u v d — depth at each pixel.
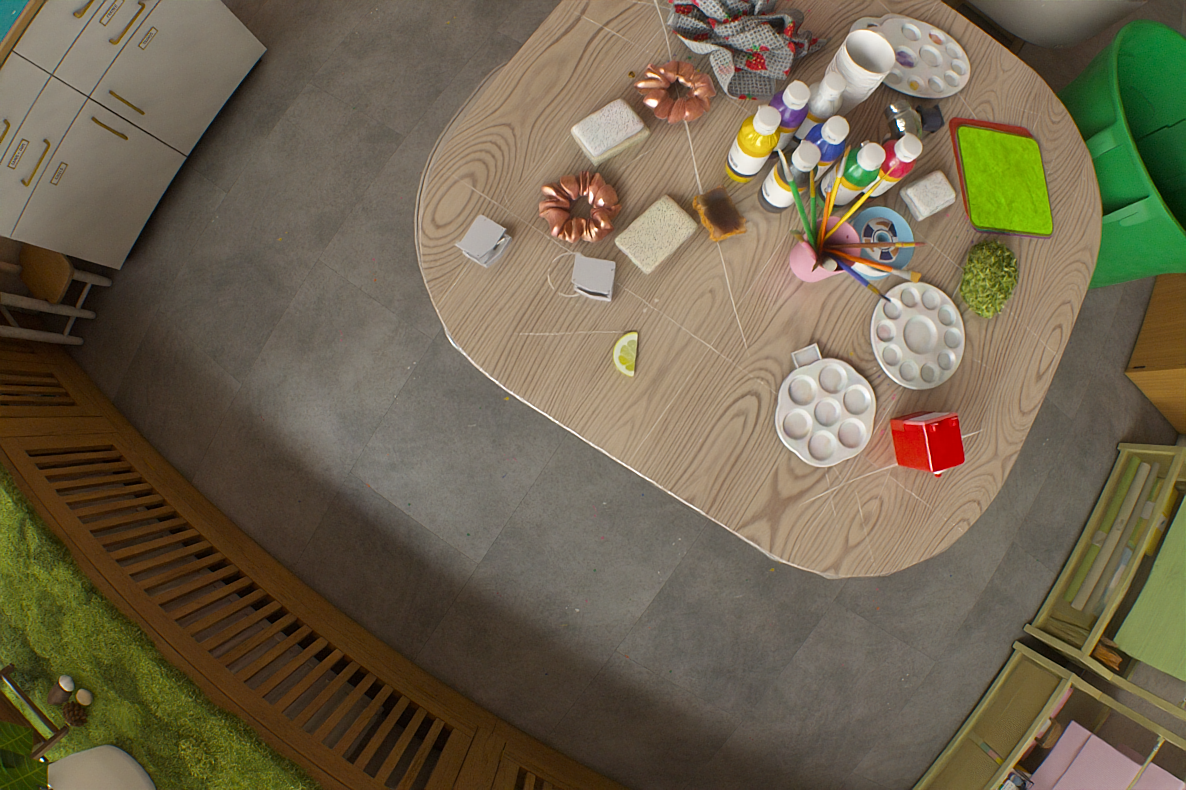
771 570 1.515
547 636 1.505
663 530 1.521
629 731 1.490
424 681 1.444
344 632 1.419
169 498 1.368
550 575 1.514
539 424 1.534
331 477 1.526
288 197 1.567
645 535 1.520
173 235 1.563
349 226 1.562
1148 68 0.945
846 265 0.691
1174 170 1.063
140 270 1.558
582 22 0.817
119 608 0.897
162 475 1.438
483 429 1.534
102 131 1.141
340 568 1.513
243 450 1.529
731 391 0.788
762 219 0.800
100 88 1.054
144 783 0.804
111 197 1.301
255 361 1.542
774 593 1.511
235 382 1.539
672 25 0.774
